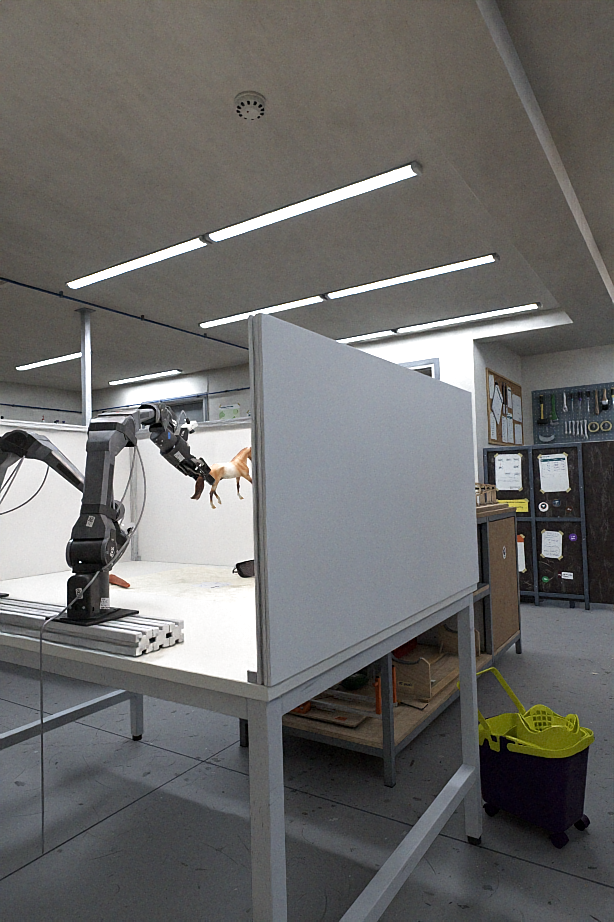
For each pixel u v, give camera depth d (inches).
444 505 58.85
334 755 87.64
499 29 66.70
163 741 94.30
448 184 106.26
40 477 84.70
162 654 41.13
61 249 129.54
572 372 244.65
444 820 56.62
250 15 67.00
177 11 66.14
